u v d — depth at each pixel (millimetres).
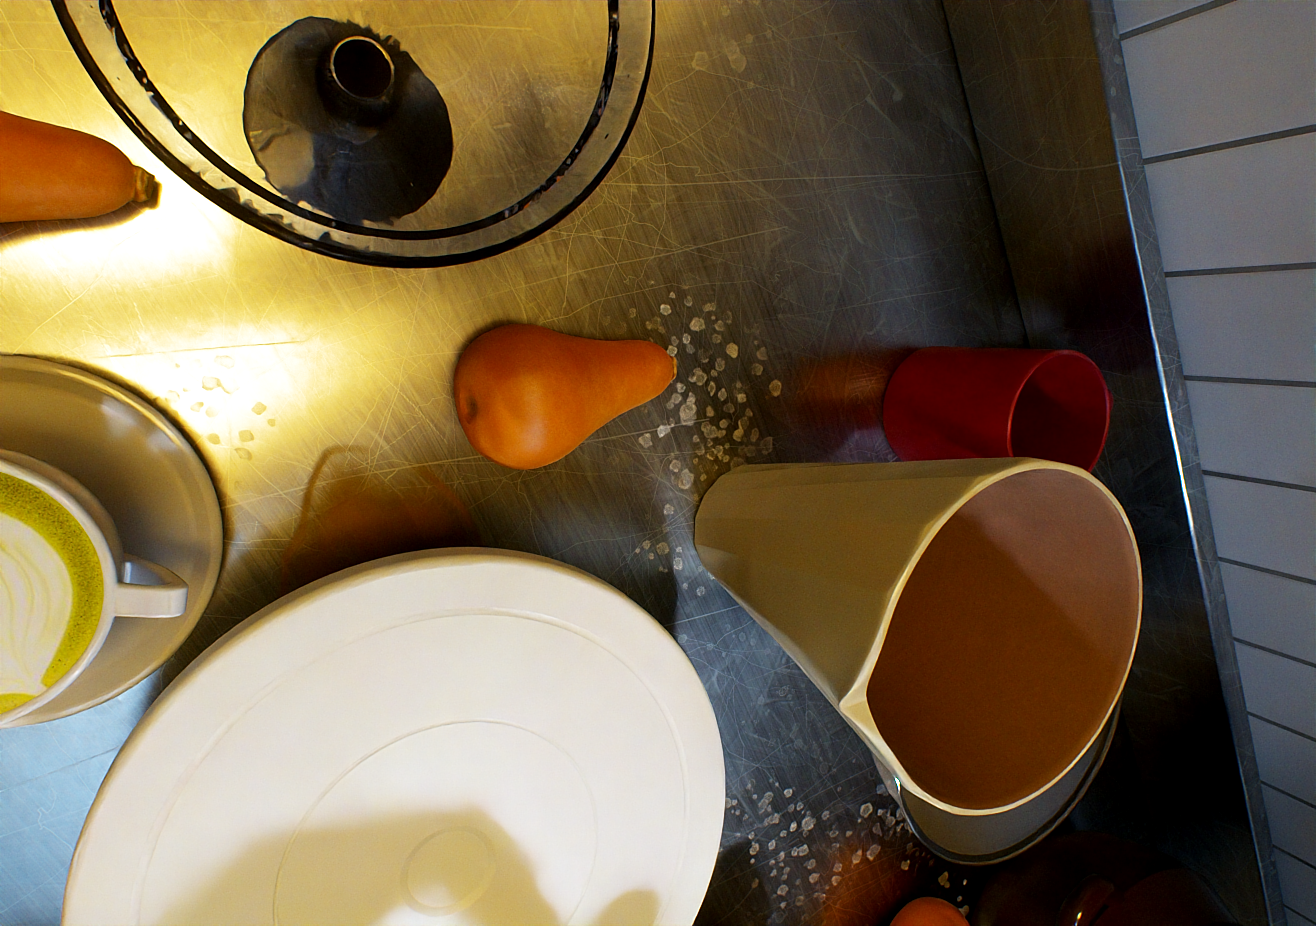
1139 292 449
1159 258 446
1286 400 430
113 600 267
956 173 491
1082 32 406
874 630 264
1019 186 482
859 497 315
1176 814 645
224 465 346
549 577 333
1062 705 328
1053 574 341
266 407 350
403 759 318
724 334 440
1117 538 311
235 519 351
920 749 322
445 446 385
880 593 265
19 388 304
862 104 455
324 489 365
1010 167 481
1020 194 484
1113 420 507
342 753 308
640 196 408
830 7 437
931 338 502
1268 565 488
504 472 399
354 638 304
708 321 435
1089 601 330
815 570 309
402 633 310
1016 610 356
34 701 262
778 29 426
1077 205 455
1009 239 508
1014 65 446
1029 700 337
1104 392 433
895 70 461
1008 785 308
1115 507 300
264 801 298
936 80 474
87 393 311
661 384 395
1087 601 331
